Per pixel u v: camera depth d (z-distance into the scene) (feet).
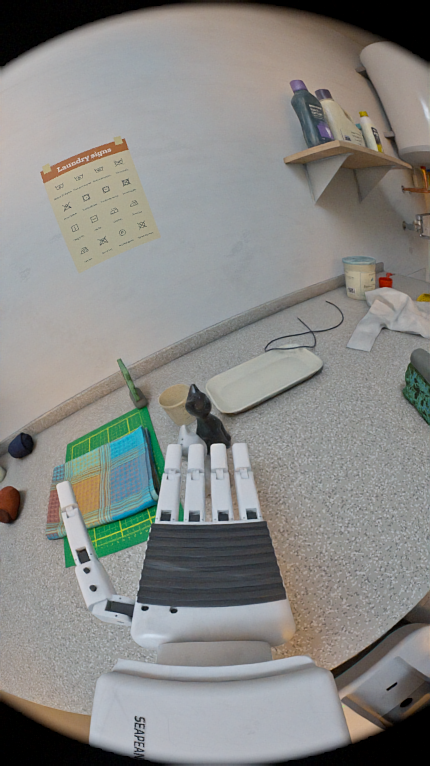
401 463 0.788
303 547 0.689
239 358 1.798
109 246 1.457
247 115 1.167
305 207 1.878
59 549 0.855
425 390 0.817
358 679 0.563
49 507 1.023
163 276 1.752
